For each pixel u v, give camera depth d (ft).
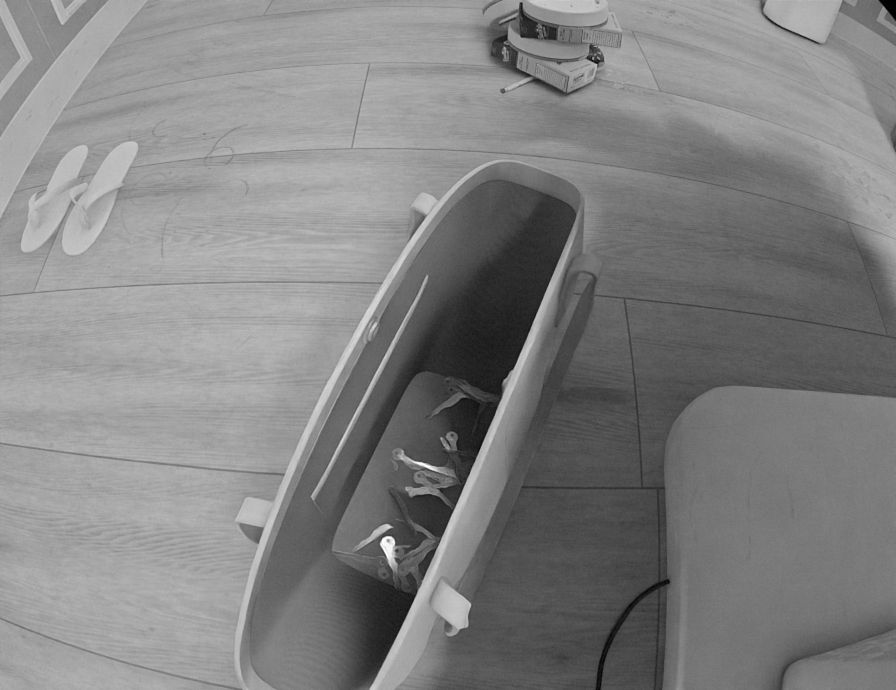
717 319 2.203
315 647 1.250
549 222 1.518
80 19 2.720
